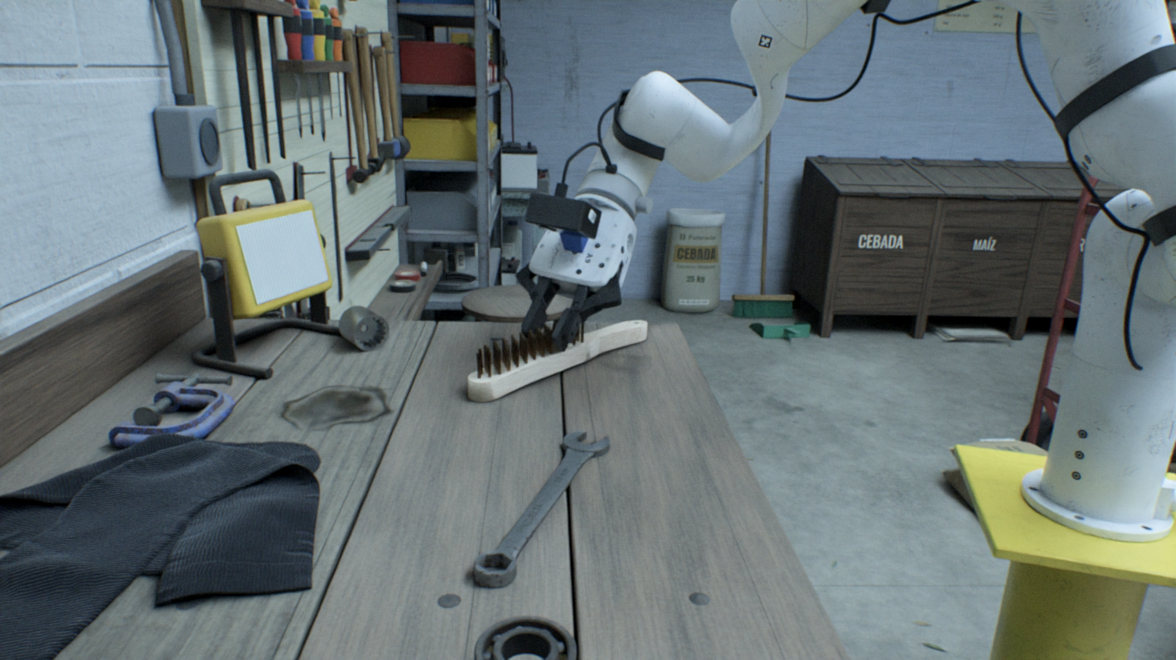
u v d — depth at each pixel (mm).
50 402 714
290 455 675
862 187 3749
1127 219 696
